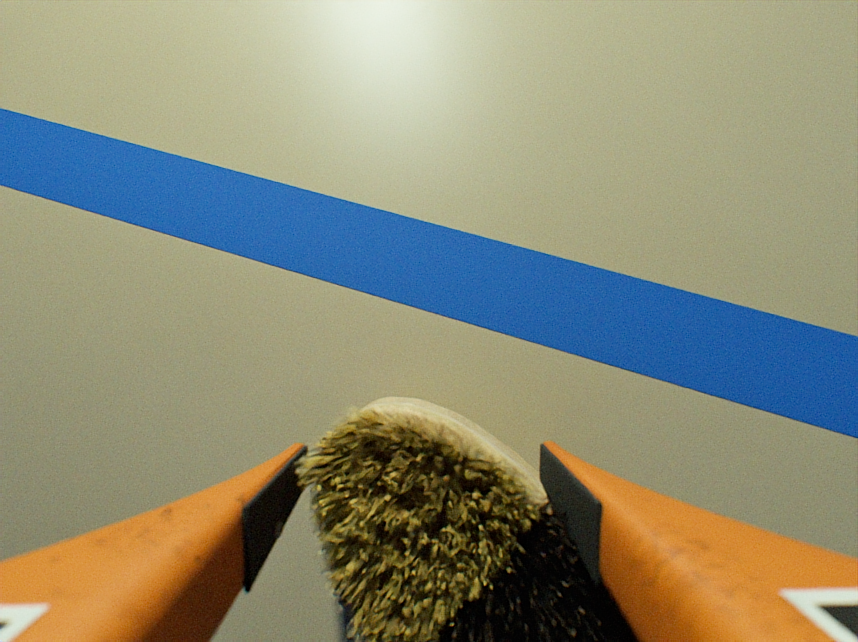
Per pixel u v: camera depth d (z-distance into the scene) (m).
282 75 0.170
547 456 0.114
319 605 0.141
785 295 0.140
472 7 0.166
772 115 0.149
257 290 0.158
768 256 0.143
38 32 0.184
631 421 0.140
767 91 0.150
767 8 0.154
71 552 0.061
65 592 0.052
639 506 0.077
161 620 0.055
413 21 0.167
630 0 0.160
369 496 0.099
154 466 0.153
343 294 0.155
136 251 0.165
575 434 0.141
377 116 0.163
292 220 0.160
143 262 0.164
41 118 0.178
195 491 0.150
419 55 0.165
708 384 0.139
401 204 0.157
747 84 0.151
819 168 0.145
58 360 0.162
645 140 0.152
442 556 0.098
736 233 0.145
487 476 0.105
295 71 0.169
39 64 0.181
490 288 0.150
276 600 0.142
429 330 0.150
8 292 0.168
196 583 0.063
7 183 0.175
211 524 0.072
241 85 0.171
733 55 0.153
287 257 0.159
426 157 0.159
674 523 0.071
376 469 0.104
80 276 0.166
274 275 0.158
